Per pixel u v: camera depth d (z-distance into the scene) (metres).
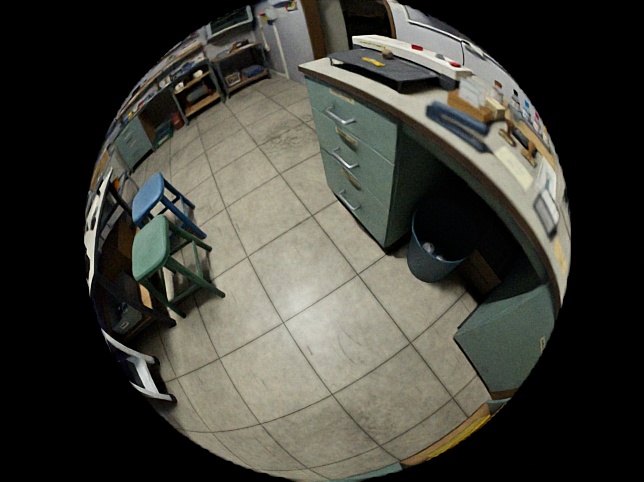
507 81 0.412
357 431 0.722
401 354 0.888
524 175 0.315
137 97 1.512
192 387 0.867
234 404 0.828
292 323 1.020
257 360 0.946
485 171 0.330
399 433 0.676
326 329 0.990
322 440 0.709
